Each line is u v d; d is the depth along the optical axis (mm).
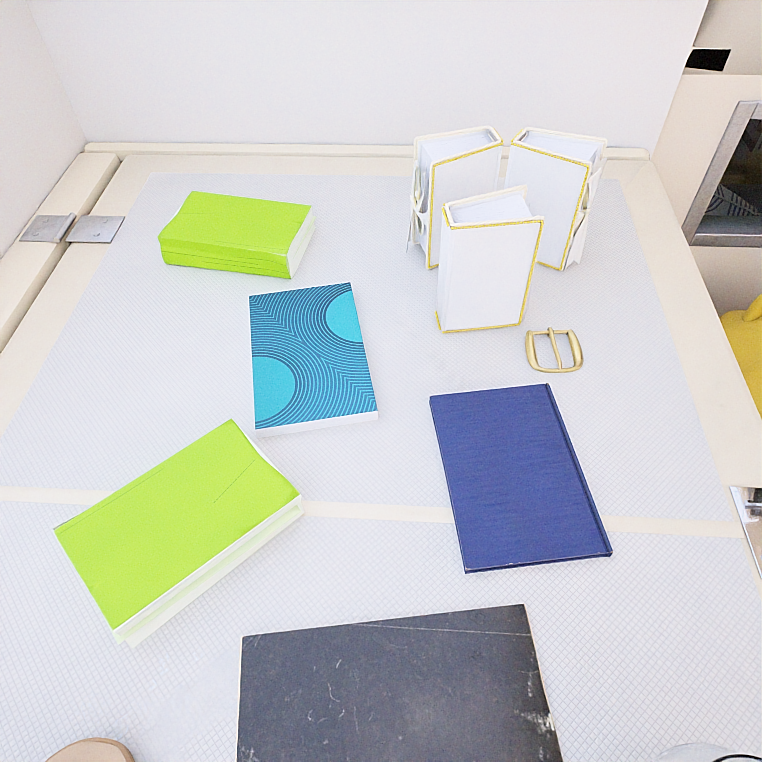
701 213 1056
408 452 590
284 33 855
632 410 615
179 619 492
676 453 581
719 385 634
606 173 898
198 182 909
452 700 443
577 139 676
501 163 923
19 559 529
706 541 523
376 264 774
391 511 549
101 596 465
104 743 420
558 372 648
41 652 478
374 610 492
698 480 561
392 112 936
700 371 647
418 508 550
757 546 518
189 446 550
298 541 533
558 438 581
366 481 570
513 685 449
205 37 867
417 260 777
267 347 664
